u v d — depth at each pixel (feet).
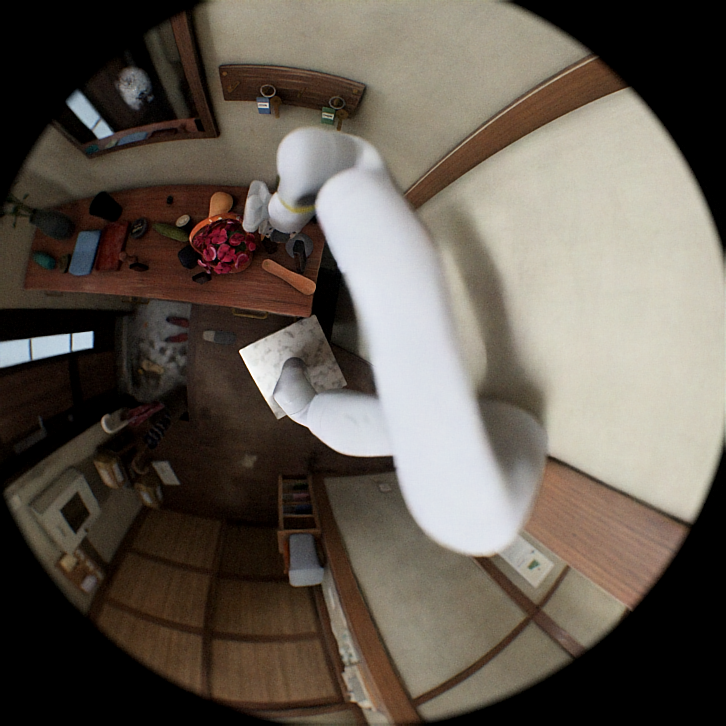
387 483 5.255
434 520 0.305
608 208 0.266
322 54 0.309
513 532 0.203
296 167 0.417
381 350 0.366
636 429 0.210
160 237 1.285
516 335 0.739
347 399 0.830
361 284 0.384
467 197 1.016
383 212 0.346
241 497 4.645
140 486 3.095
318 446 5.176
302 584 2.271
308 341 2.423
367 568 2.464
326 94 0.554
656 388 0.169
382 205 0.349
